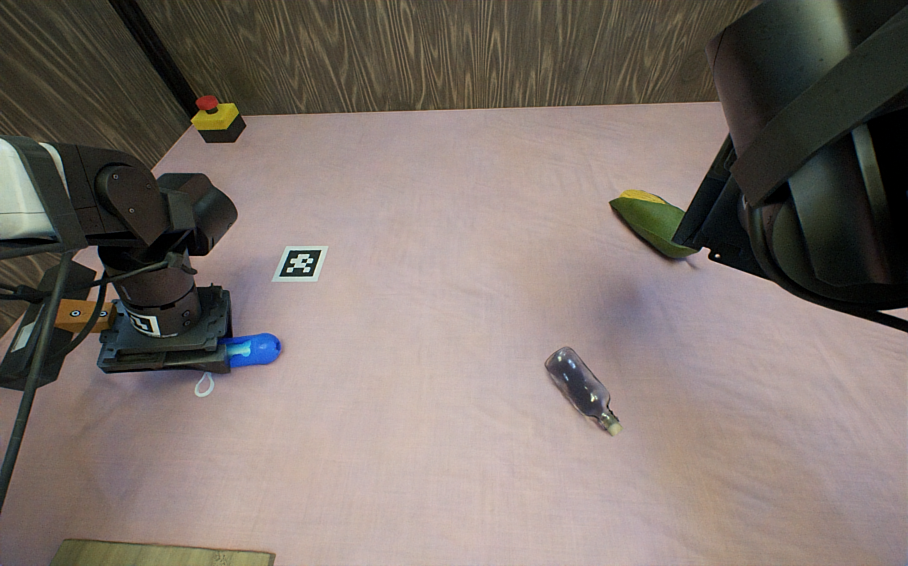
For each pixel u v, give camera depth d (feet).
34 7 1.794
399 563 1.095
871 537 1.065
